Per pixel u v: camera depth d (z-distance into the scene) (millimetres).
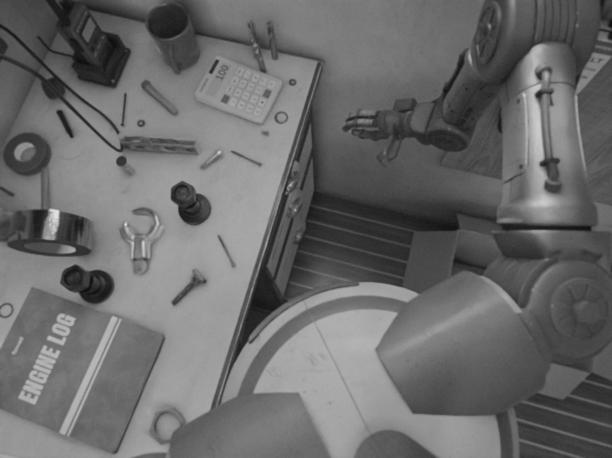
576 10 410
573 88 414
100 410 797
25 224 776
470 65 524
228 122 953
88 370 814
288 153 931
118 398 801
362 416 350
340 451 345
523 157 409
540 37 412
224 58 971
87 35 886
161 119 959
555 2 409
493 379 359
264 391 380
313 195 1611
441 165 1264
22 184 930
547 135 395
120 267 880
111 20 1026
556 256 387
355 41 919
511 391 366
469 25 805
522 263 406
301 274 1658
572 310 374
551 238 382
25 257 890
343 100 1125
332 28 902
